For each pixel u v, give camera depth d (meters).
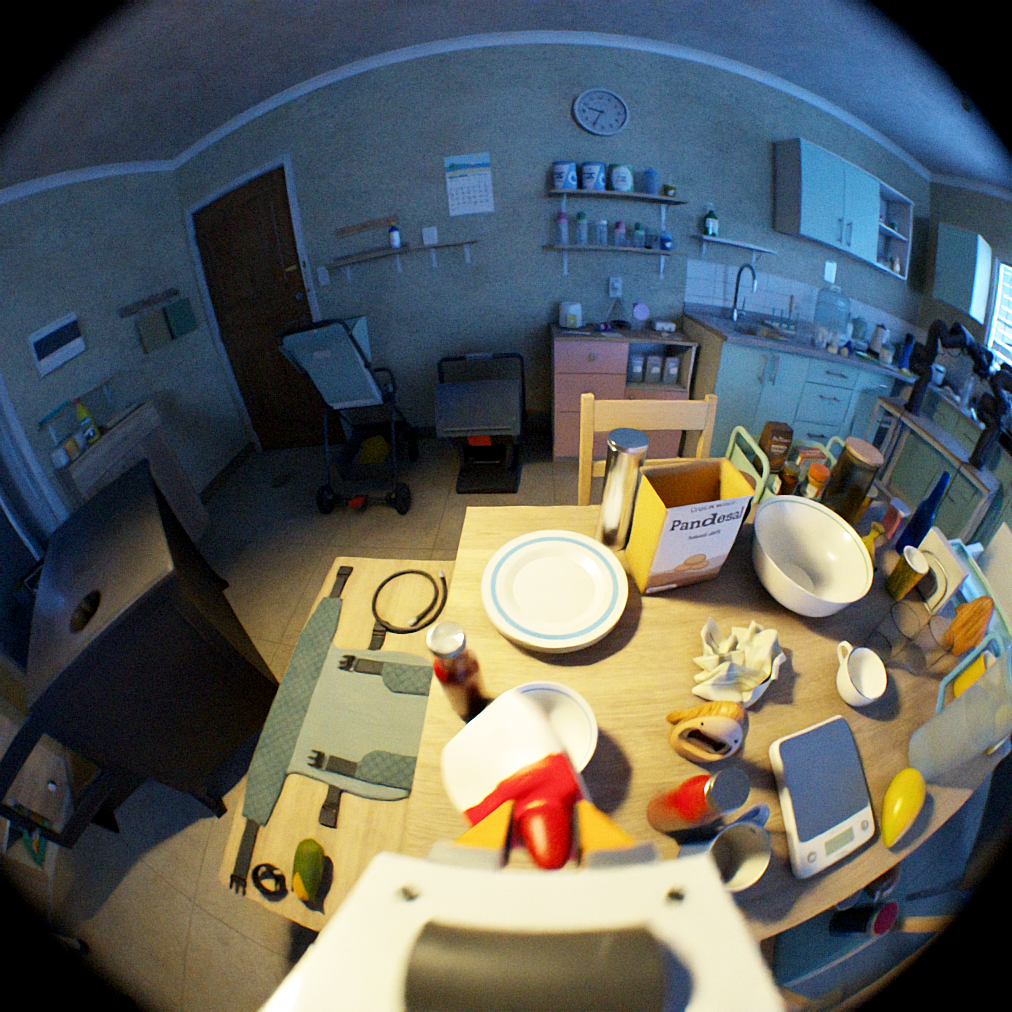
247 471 2.534
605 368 1.790
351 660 0.792
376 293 1.964
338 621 0.908
